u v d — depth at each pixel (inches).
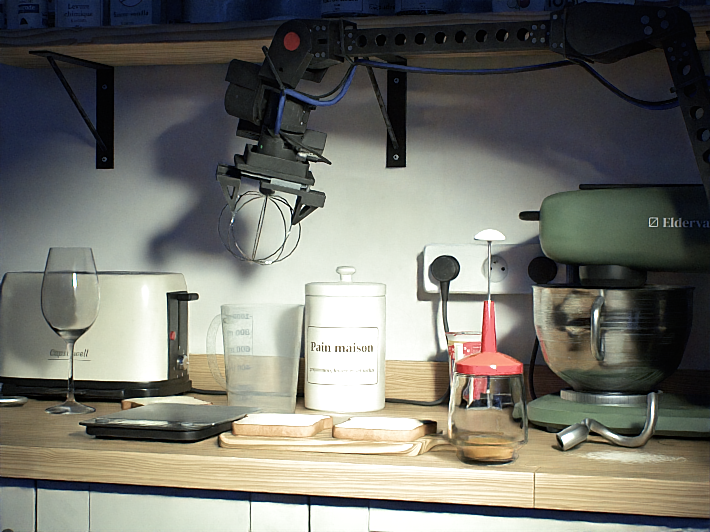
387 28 75.27
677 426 72.27
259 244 91.97
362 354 83.12
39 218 96.14
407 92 89.17
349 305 82.89
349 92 90.18
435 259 86.16
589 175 86.24
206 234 92.94
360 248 90.17
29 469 69.43
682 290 74.65
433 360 89.04
